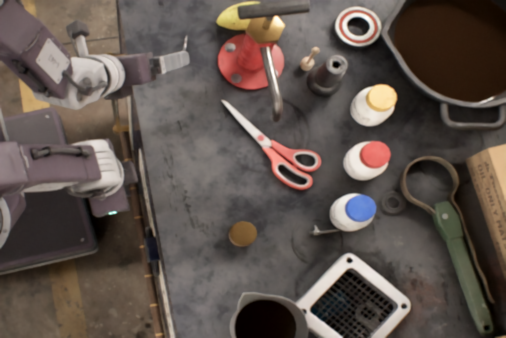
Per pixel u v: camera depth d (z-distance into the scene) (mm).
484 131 1748
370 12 1748
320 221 1693
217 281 1660
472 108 1754
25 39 1203
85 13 2752
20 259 2377
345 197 1642
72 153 1198
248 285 1663
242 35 1731
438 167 1729
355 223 1624
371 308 1644
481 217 1720
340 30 1737
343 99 1735
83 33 1448
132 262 2643
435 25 1761
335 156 1716
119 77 1463
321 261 1681
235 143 1704
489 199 1672
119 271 2636
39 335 2587
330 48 1749
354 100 1696
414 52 1748
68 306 2607
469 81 1748
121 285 2630
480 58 1757
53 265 2622
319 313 1650
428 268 1696
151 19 1729
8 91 2694
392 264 1691
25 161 1115
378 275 1661
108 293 2623
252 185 1694
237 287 1661
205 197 1683
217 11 1743
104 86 1419
